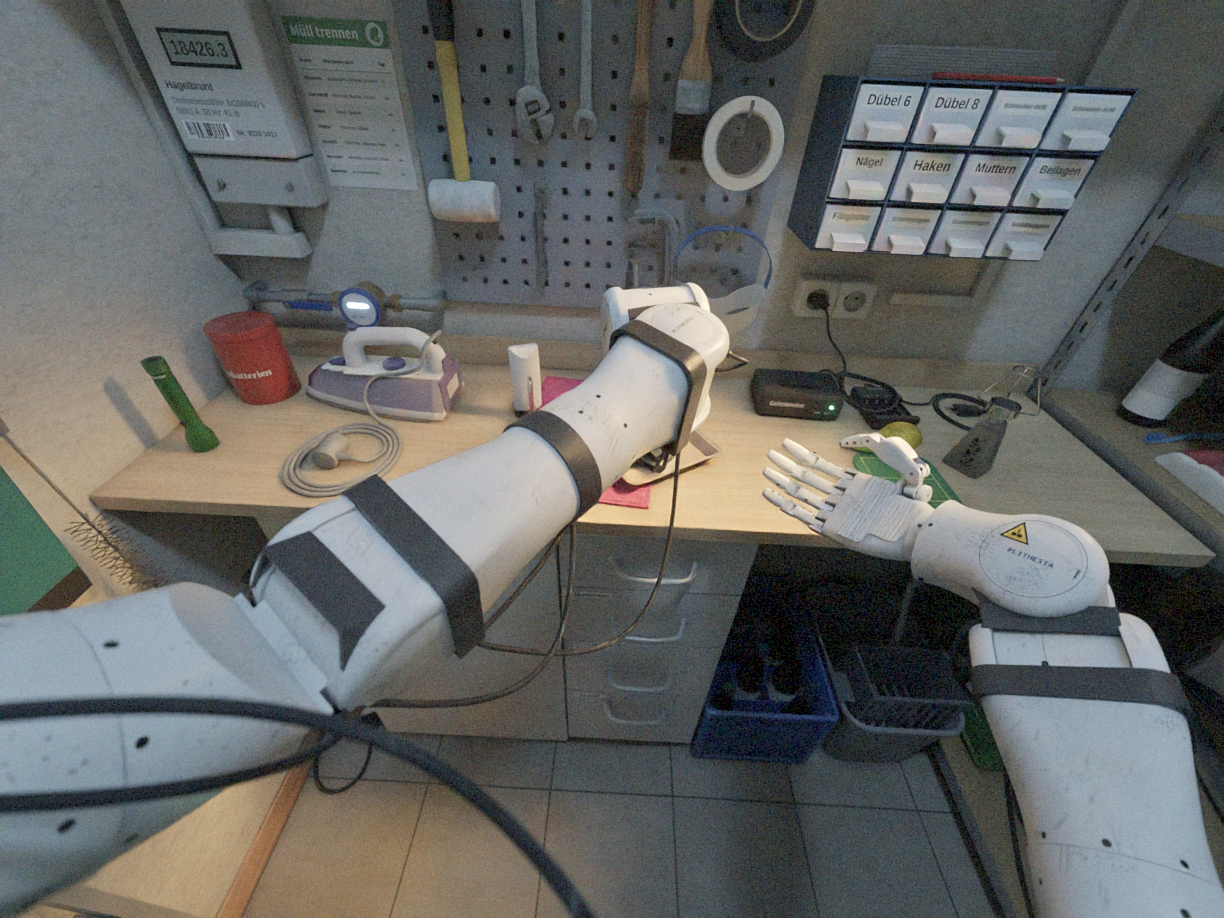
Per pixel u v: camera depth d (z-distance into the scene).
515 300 0.917
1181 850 0.252
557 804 1.163
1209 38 0.668
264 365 0.829
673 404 0.380
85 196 0.658
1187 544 0.684
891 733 1.080
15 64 0.578
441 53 0.650
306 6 0.680
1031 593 0.338
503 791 1.179
